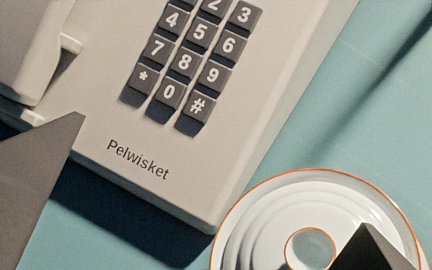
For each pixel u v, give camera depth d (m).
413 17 0.566
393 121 0.539
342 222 0.435
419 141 0.531
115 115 0.537
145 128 0.530
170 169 0.521
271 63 0.514
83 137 0.541
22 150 0.090
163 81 0.527
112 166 0.532
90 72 0.547
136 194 0.535
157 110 0.530
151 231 0.533
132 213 0.540
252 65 0.517
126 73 0.540
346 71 0.557
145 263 0.525
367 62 0.558
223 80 0.516
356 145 0.536
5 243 0.074
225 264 0.447
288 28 0.514
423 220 0.511
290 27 0.514
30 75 0.528
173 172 0.520
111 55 0.545
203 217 0.510
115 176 0.531
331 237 0.419
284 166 0.537
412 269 0.107
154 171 0.524
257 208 0.454
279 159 0.540
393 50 0.558
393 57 0.556
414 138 0.532
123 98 0.537
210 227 0.511
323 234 0.421
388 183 0.523
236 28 0.524
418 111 0.539
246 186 0.536
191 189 0.515
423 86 0.545
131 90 0.537
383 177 0.525
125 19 0.546
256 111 0.512
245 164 0.513
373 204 0.448
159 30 0.538
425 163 0.525
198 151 0.518
